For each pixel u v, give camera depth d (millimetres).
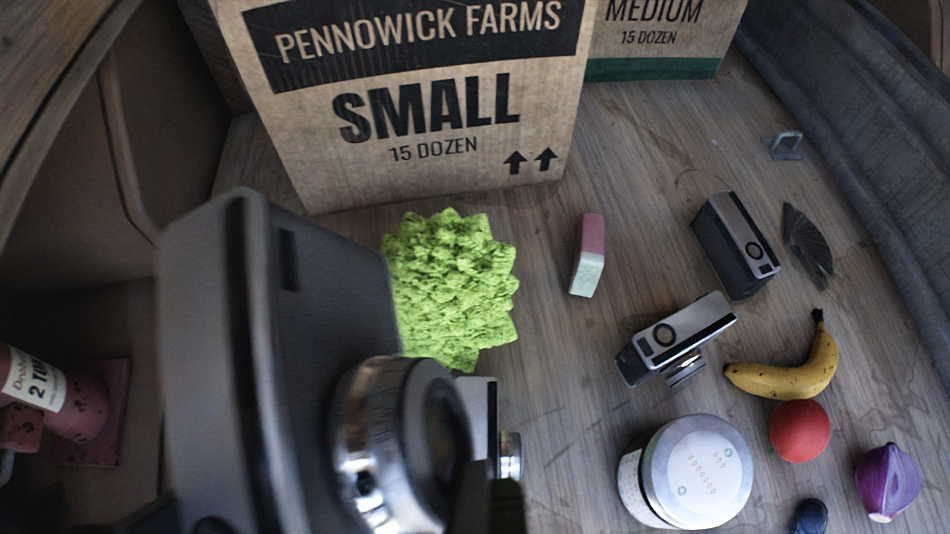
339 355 106
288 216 102
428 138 454
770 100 646
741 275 434
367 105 403
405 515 85
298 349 92
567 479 380
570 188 546
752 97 647
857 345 427
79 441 383
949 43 417
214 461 80
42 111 224
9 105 193
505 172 518
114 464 381
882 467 307
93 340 464
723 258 460
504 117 444
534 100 429
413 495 83
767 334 442
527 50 376
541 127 463
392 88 391
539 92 421
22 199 207
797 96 579
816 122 550
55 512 356
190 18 482
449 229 386
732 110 627
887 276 472
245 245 86
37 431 313
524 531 68
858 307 452
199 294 89
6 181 194
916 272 418
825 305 456
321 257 111
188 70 515
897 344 424
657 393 416
